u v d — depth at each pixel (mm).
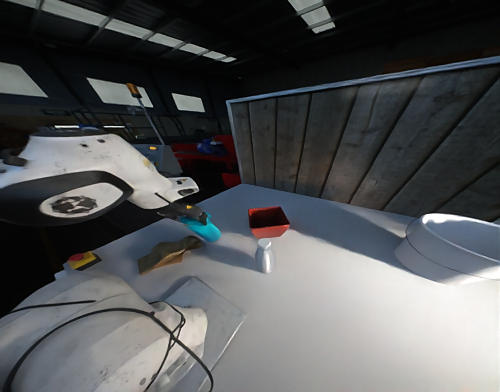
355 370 325
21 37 4864
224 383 313
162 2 3767
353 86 633
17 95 5235
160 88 8626
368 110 659
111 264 604
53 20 4431
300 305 448
